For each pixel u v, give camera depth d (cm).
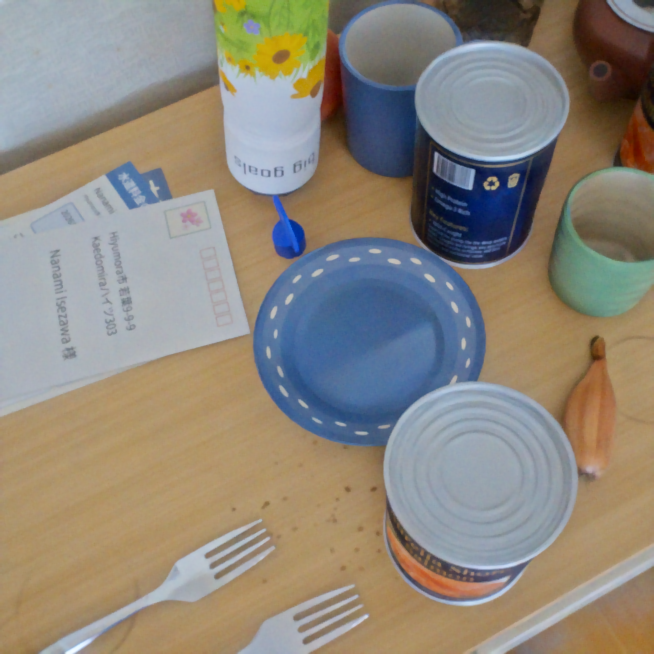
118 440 50.3
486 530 35.5
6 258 56.4
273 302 52.0
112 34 57.7
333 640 44.6
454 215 49.8
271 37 42.0
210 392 51.5
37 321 54.1
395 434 37.2
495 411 37.8
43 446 50.4
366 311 52.8
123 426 50.7
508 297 53.5
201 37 61.7
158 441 50.2
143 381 52.0
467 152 44.1
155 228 56.9
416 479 36.6
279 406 48.6
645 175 47.4
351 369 51.0
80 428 50.8
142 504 48.5
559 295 51.4
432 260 52.7
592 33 56.1
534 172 46.6
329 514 47.7
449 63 47.5
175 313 53.8
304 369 51.1
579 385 48.3
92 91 61.0
